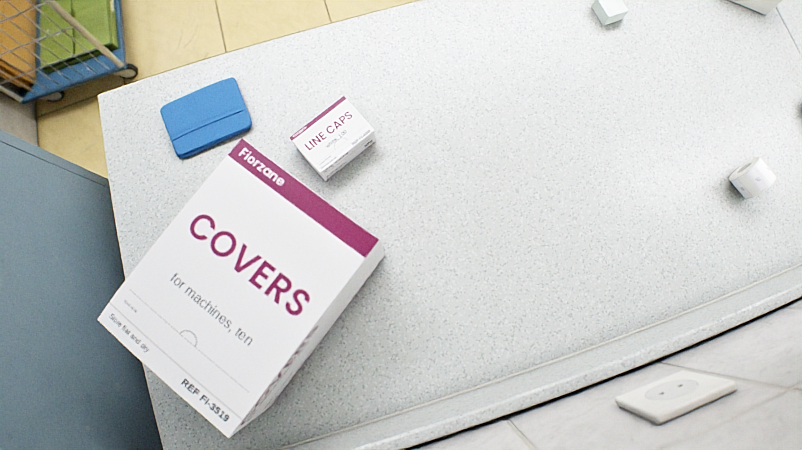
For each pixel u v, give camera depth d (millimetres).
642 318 633
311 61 701
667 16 732
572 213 661
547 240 652
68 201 634
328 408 602
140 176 660
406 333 623
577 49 714
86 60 1522
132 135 672
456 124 685
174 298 471
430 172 669
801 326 454
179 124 664
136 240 641
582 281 642
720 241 657
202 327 466
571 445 386
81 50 1480
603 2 706
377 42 709
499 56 708
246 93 688
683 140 687
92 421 544
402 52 706
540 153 678
